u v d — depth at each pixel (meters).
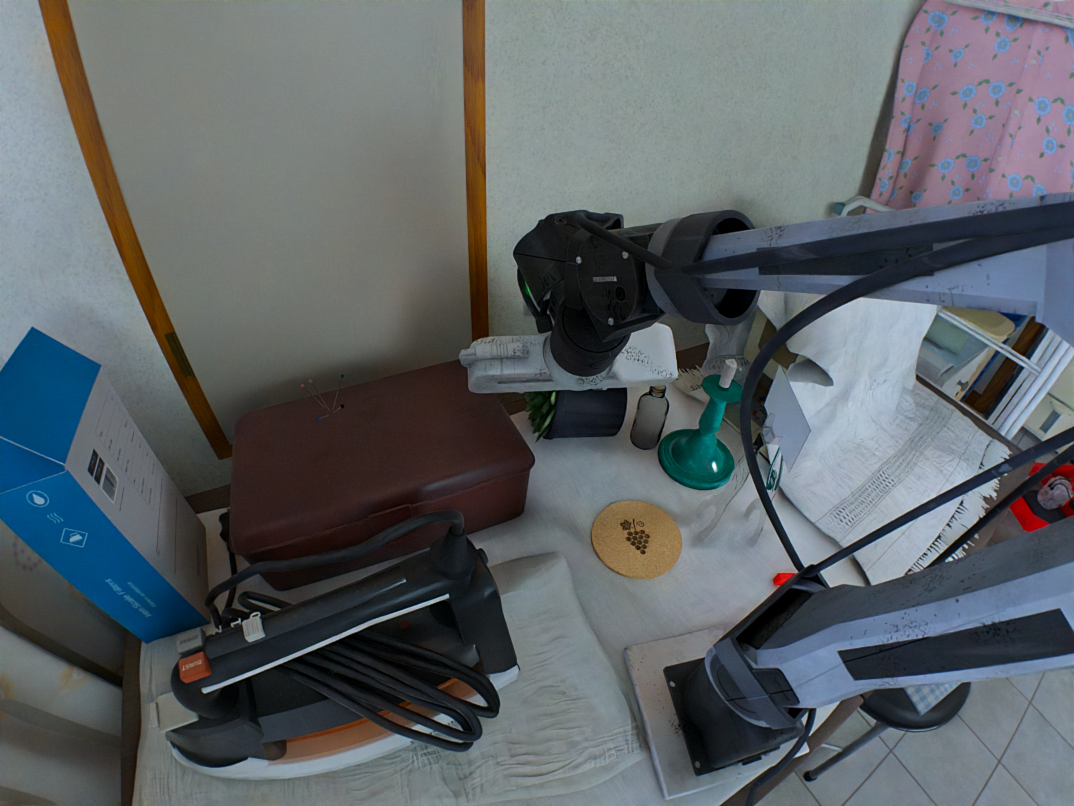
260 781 0.270
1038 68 0.511
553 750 0.308
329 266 0.490
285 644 0.233
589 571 0.445
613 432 0.564
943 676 0.134
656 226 0.260
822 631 0.194
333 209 0.455
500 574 0.424
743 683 0.227
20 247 0.331
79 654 0.340
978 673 0.121
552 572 0.409
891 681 0.157
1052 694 0.786
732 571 0.440
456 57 0.414
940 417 0.629
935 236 0.094
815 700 0.188
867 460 0.542
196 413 0.524
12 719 0.227
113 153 0.317
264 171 0.398
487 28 0.435
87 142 0.309
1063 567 0.096
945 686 0.539
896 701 0.539
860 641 0.171
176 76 0.309
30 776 0.214
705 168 0.687
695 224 0.207
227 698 0.237
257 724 0.244
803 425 0.333
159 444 0.537
